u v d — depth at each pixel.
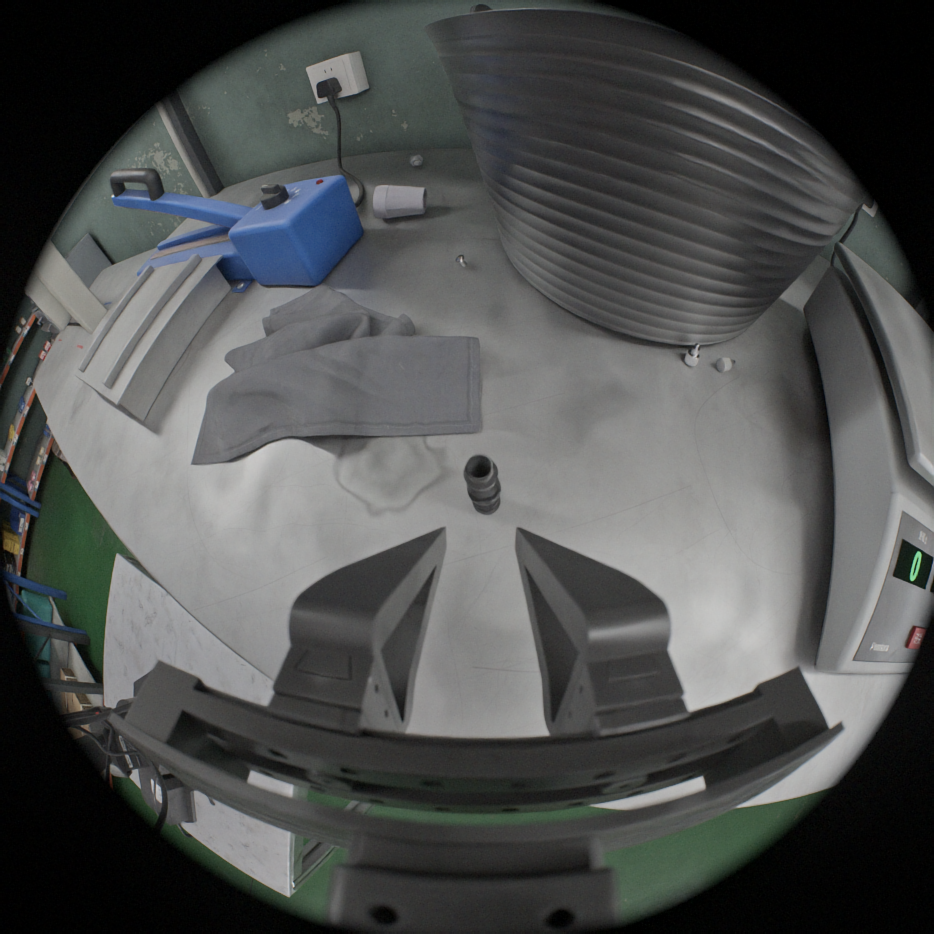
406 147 0.456
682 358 0.246
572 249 0.197
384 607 0.074
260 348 0.254
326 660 0.065
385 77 0.317
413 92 0.344
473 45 0.087
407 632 0.105
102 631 0.981
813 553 0.180
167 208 0.254
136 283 0.320
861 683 0.127
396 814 0.730
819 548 0.180
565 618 0.080
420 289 0.294
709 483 0.209
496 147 0.159
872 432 0.138
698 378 0.238
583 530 0.208
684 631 0.179
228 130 0.403
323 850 0.351
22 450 1.249
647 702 0.055
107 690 0.335
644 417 0.231
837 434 0.183
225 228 0.322
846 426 0.172
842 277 0.172
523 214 0.200
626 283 0.198
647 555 0.198
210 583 0.215
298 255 0.271
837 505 0.170
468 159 0.407
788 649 0.159
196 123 0.359
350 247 0.327
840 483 0.171
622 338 0.256
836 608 0.139
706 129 0.077
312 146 0.467
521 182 0.172
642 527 0.205
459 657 0.188
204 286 0.303
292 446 0.248
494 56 0.089
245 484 0.241
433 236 0.325
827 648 0.132
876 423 0.134
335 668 0.063
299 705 0.055
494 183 0.200
